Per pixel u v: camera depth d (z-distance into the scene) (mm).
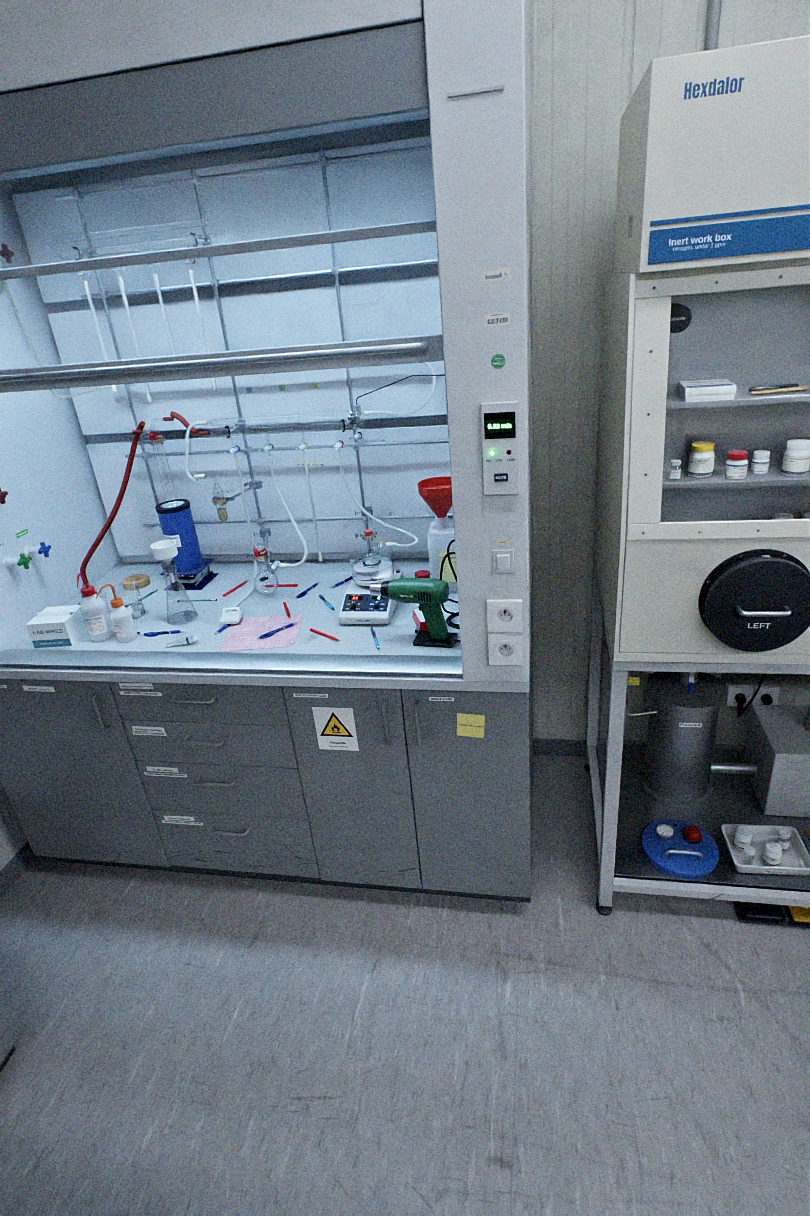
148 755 2102
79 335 2316
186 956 2122
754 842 2158
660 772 2323
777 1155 1524
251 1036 1875
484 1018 1863
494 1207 1485
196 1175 1588
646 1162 1534
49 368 1633
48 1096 1778
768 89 1197
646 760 2395
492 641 1651
